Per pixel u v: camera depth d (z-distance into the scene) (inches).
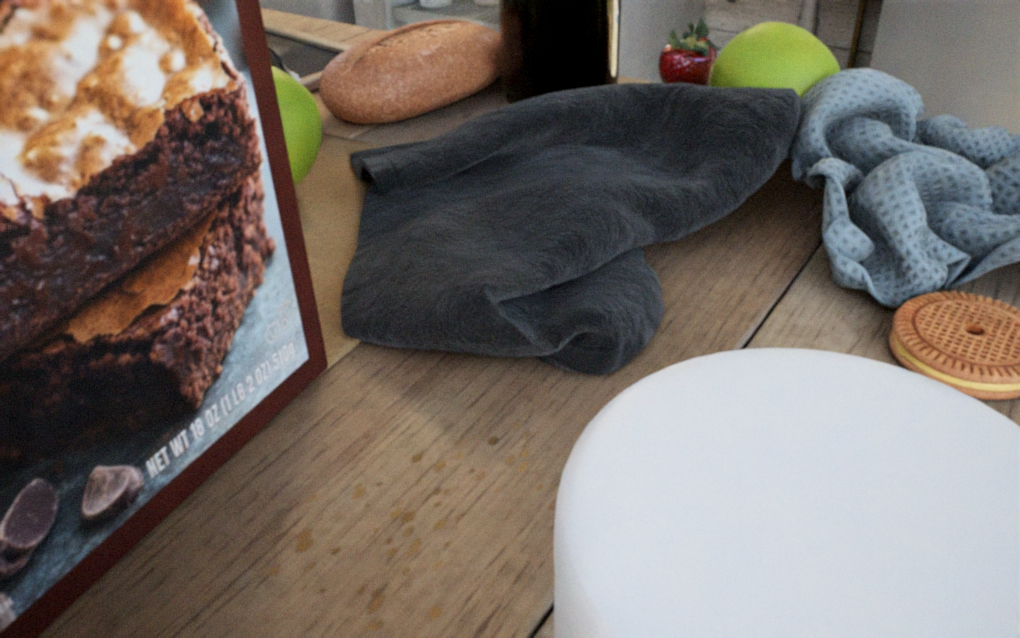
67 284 8.66
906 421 3.01
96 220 8.78
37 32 7.74
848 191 15.72
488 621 9.45
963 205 14.79
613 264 14.46
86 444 9.37
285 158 11.14
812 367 3.27
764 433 2.98
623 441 2.97
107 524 9.93
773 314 14.13
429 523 10.63
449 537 10.44
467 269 13.42
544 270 13.38
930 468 2.82
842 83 16.50
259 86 10.40
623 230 14.47
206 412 10.97
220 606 9.71
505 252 13.97
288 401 12.48
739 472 2.83
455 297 12.83
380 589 9.84
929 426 2.99
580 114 16.96
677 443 2.95
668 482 2.80
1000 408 12.07
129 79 8.73
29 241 8.17
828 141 16.79
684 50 20.38
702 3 84.68
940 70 53.42
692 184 15.65
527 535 10.43
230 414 11.40
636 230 14.75
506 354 12.88
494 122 16.81
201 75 9.55
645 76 78.73
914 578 2.47
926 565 2.50
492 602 9.65
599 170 16.32
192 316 10.33
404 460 11.56
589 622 2.49
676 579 2.49
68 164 8.34
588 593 2.51
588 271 14.08
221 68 9.79
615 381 12.81
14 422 8.50
